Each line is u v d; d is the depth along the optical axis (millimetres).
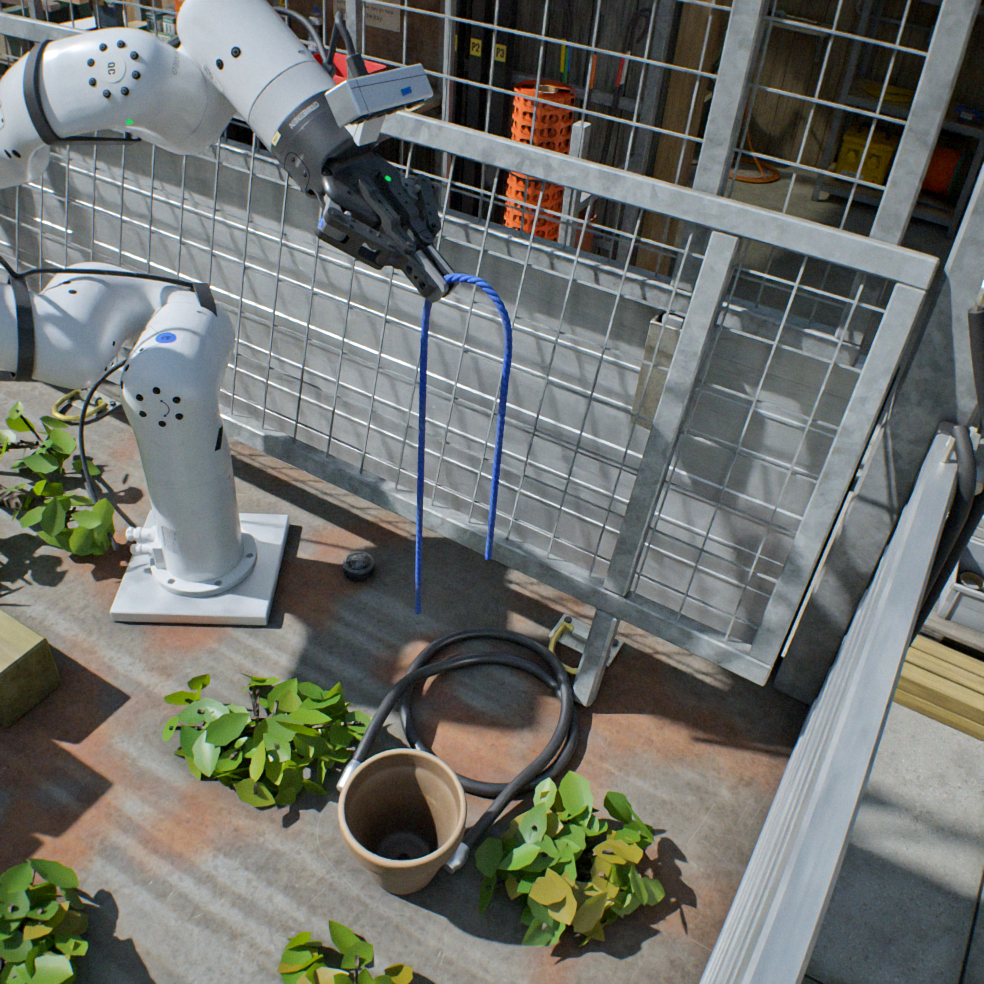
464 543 1025
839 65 4853
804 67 4953
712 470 989
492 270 1002
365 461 1281
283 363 1267
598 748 981
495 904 844
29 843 855
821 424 813
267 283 1201
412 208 732
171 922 809
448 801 840
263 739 914
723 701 1040
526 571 995
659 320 909
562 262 922
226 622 1076
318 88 704
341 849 875
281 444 1114
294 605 1109
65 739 947
